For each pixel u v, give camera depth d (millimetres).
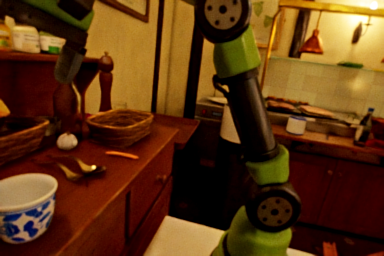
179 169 2076
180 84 2315
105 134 655
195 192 2084
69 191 445
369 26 1879
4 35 534
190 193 2058
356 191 1574
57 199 417
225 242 367
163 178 732
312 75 2055
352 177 1553
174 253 535
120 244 530
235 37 245
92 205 414
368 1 1833
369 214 1601
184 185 2177
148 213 731
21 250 306
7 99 653
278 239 304
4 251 301
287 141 1590
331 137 1426
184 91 2327
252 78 267
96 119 726
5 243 313
